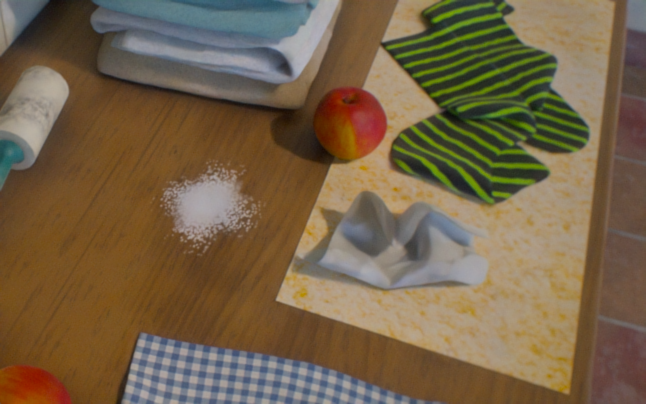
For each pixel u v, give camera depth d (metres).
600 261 0.760
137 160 0.852
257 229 0.789
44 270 0.759
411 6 1.021
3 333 0.715
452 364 0.690
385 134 0.825
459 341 0.704
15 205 0.813
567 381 0.677
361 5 1.025
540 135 0.863
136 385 0.674
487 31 0.976
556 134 0.864
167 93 0.920
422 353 0.698
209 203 0.810
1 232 0.790
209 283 0.748
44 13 1.021
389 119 0.887
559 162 0.842
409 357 0.695
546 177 0.823
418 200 0.810
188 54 0.872
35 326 0.719
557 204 0.805
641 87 2.301
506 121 0.871
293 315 0.724
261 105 0.905
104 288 0.745
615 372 1.711
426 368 0.688
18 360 0.697
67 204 0.813
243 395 0.673
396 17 1.007
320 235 0.782
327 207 0.805
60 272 0.758
